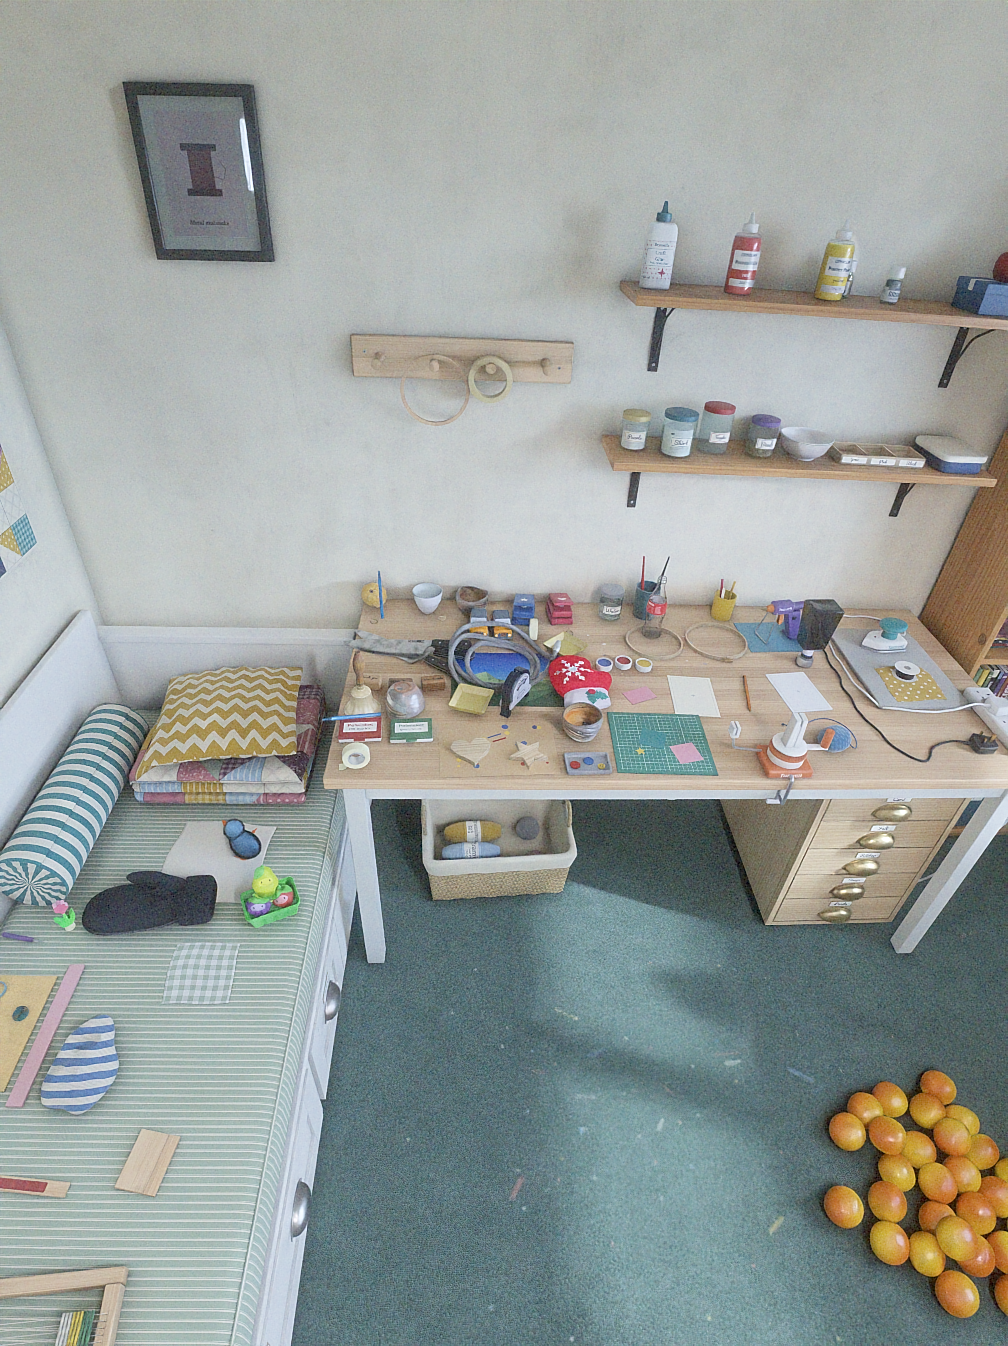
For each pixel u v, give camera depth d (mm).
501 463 1754
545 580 1963
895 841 1774
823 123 1349
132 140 1323
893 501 1854
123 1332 950
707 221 1449
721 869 2197
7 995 1324
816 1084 1688
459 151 1361
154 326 1529
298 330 1549
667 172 1394
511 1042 1743
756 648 1861
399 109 1315
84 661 1810
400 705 1549
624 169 1389
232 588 1939
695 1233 1437
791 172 1399
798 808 1794
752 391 1668
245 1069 1251
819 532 1903
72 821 1509
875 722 1642
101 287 1476
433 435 1705
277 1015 1333
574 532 1877
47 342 1537
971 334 1601
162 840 1646
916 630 1976
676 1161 1545
